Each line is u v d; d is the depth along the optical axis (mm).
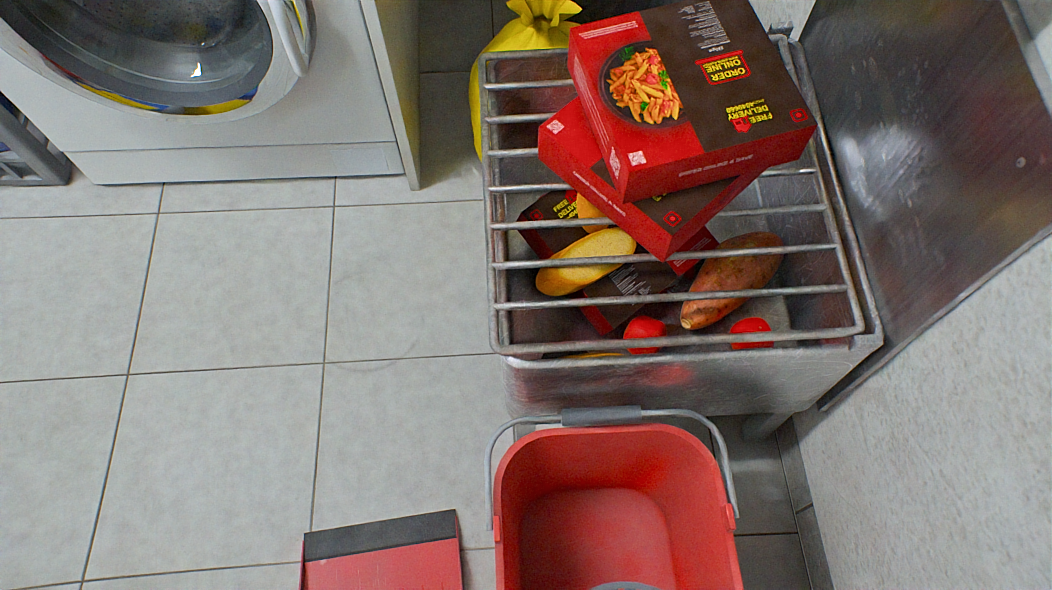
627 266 1046
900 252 807
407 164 1384
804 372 888
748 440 1226
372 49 1170
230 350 1317
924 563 825
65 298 1364
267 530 1182
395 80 1206
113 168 1409
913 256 783
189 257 1400
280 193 1462
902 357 838
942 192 729
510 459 912
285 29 1010
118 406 1274
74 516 1197
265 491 1209
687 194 835
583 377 864
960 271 707
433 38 1637
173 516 1194
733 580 851
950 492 767
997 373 684
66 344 1325
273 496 1205
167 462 1232
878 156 844
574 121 881
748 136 793
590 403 956
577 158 858
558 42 1205
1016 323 657
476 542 1170
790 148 826
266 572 1156
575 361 831
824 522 1076
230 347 1320
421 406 1268
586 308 1059
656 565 1090
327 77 1217
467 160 1495
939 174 733
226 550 1170
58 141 1334
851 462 978
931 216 749
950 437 760
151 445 1244
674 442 945
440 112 1548
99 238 1418
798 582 1144
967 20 689
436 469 1221
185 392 1284
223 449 1240
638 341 823
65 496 1211
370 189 1465
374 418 1260
